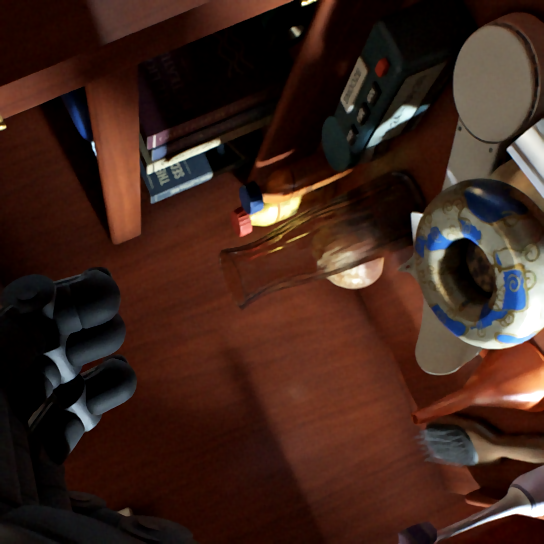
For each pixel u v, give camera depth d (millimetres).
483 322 400
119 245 758
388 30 414
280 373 757
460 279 428
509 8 382
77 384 176
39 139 760
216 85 580
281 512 752
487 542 755
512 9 380
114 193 601
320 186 657
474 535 755
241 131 650
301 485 753
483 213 358
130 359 754
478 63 396
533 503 310
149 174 725
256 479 752
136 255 758
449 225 393
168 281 758
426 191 542
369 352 759
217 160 727
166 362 755
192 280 758
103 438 751
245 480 752
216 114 588
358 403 757
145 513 749
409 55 411
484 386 505
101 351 165
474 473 667
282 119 596
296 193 643
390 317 706
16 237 756
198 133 612
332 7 442
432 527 310
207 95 579
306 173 620
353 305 761
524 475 320
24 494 138
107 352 167
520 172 373
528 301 356
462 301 422
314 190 691
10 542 96
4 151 759
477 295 420
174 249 759
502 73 381
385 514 754
